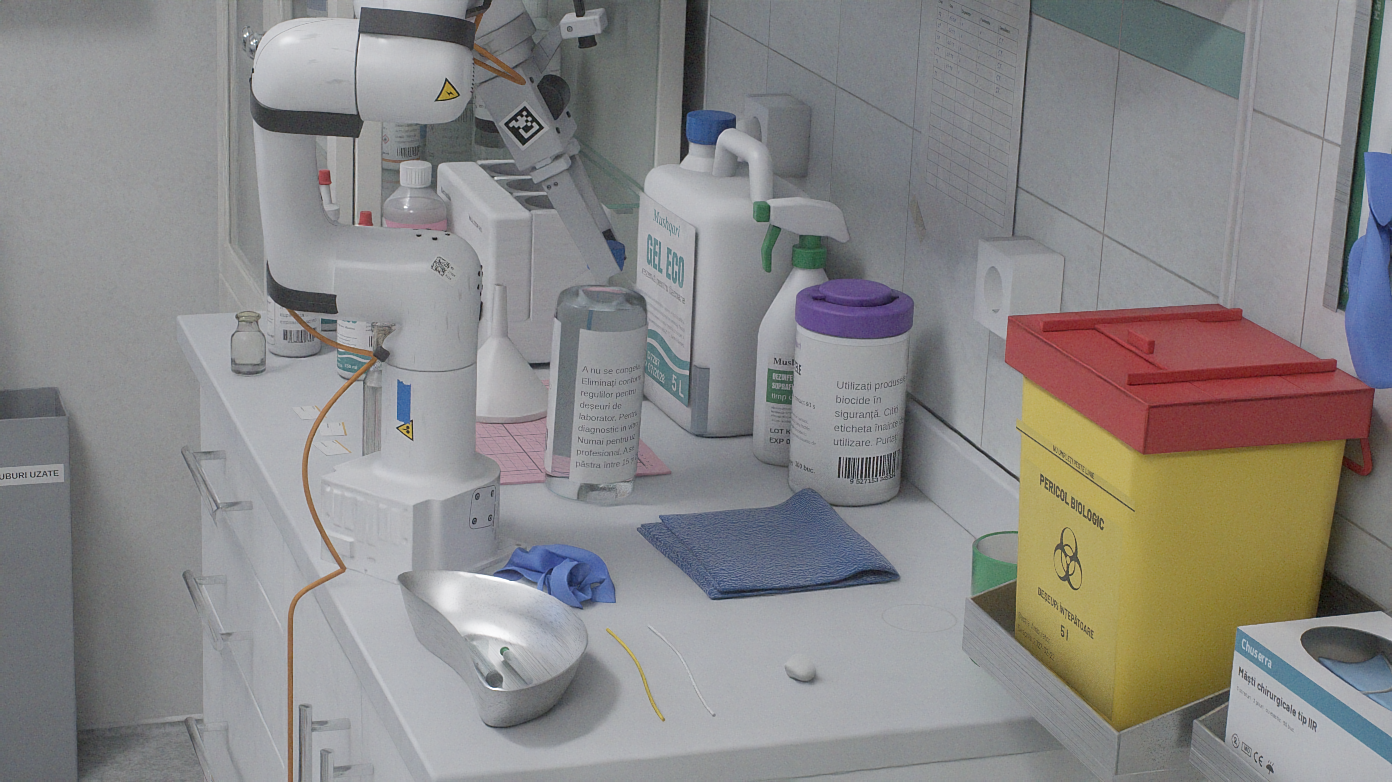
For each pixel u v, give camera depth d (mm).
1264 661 1831
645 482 2658
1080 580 1965
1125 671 1921
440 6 2227
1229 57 2097
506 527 2528
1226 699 1906
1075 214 2355
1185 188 2173
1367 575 1958
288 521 2530
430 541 2379
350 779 2454
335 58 2230
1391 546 1927
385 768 2310
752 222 2728
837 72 2844
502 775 2052
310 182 2322
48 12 3868
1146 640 1908
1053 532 1998
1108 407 1890
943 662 2275
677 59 3225
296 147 2282
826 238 2899
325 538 2362
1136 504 1881
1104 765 1906
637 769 2086
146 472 4106
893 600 2399
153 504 4124
